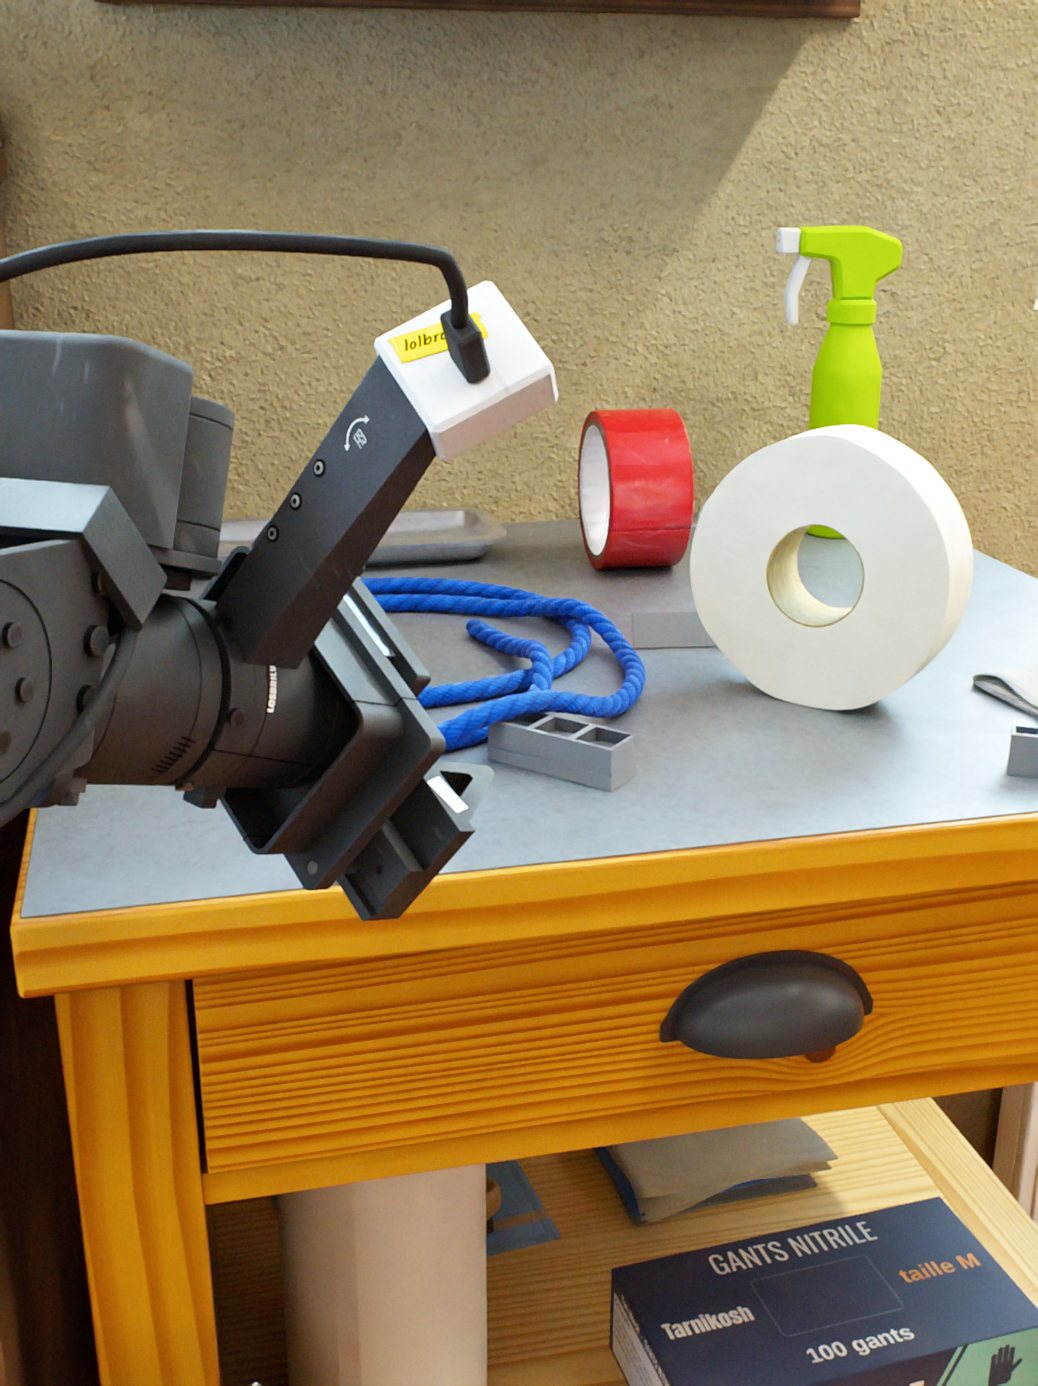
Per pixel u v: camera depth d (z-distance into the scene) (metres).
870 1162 1.121
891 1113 1.178
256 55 1.031
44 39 0.998
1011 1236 1.045
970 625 0.914
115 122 1.025
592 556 1.040
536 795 0.673
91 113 1.019
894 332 1.205
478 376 0.384
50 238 1.039
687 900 0.628
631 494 0.973
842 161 1.149
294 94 1.045
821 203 1.156
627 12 1.071
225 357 1.092
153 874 0.600
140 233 0.328
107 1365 0.671
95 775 0.412
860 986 0.693
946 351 1.220
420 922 0.602
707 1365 0.853
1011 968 0.713
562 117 1.091
